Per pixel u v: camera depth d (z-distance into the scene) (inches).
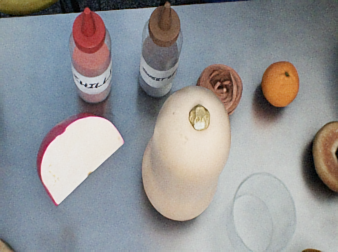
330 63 31.28
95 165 27.57
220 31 30.94
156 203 25.26
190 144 19.90
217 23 31.06
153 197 25.17
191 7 31.14
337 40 31.78
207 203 25.35
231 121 29.44
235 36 30.97
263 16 31.59
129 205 27.40
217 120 20.29
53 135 25.83
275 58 30.90
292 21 31.75
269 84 28.69
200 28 30.83
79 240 26.58
